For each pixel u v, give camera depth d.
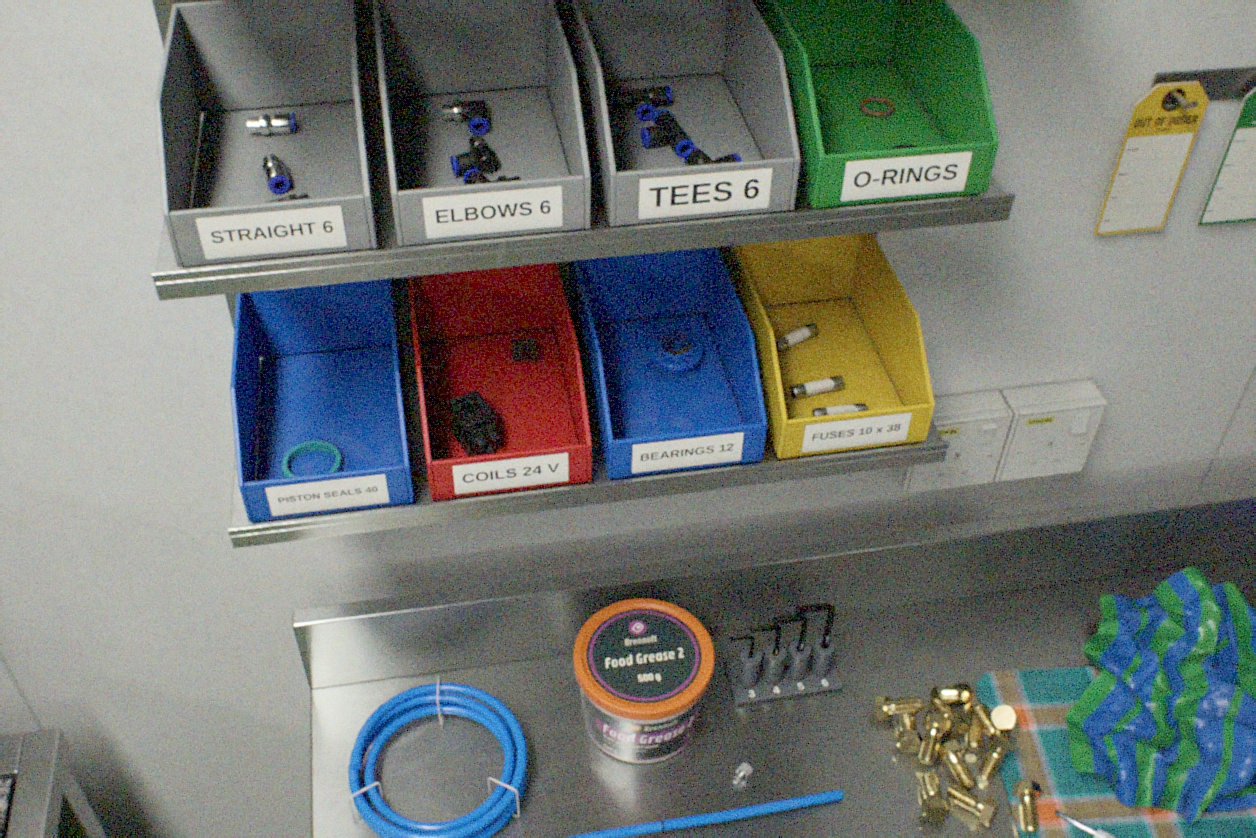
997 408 1.086
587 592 1.071
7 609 1.069
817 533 1.198
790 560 1.092
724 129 0.774
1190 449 1.215
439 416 0.875
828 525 1.193
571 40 0.769
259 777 1.306
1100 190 0.973
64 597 1.072
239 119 0.774
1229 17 0.886
